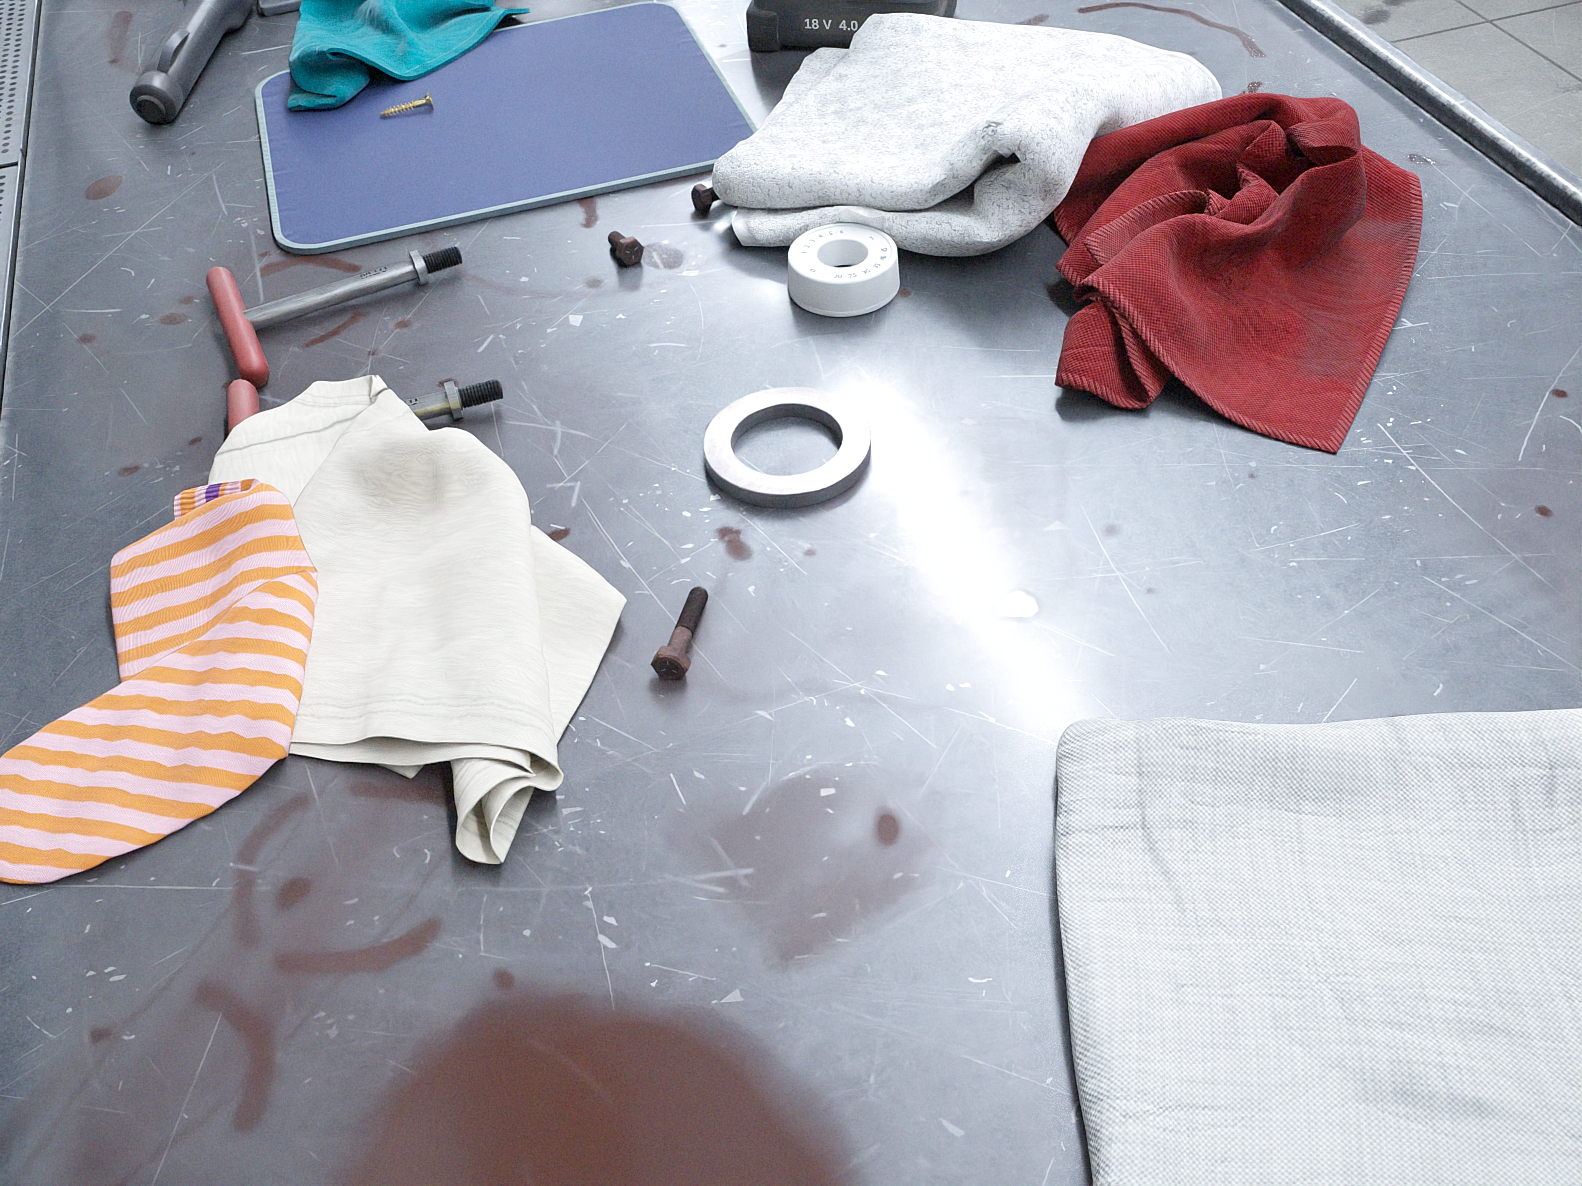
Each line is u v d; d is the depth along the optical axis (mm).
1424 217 732
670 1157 419
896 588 573
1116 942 446
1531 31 2709
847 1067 436
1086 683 534
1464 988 435
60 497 640
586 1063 441
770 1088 432
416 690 533
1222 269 672
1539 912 452
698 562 589
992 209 697
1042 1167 412
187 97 900
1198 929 455
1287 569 568
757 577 581
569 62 894
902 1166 414
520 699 520
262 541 582
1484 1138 404
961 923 467
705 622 566
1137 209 690
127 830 506
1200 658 539
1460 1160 400
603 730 531
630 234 763
